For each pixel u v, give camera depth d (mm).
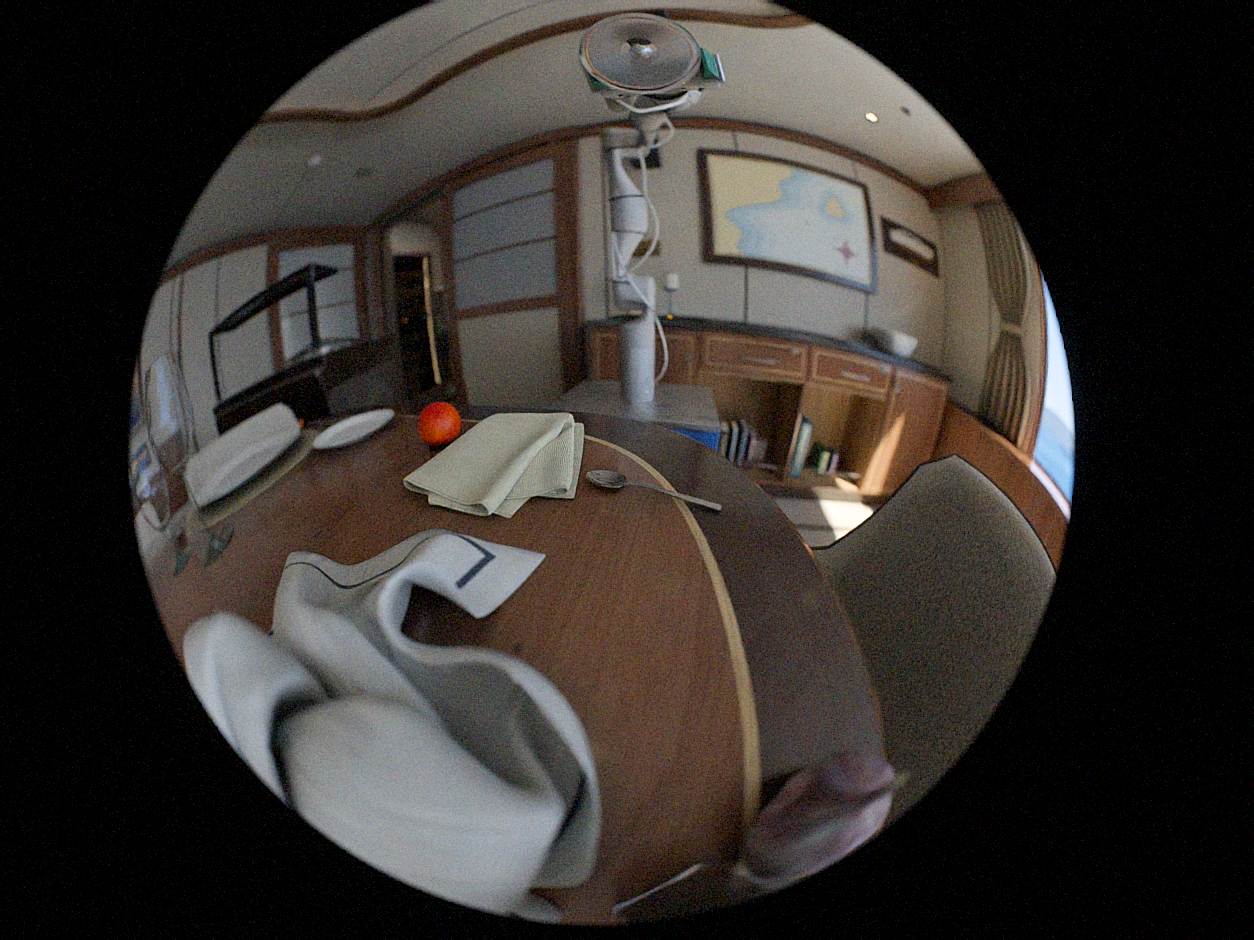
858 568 210
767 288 1243
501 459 254
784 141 769
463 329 1817
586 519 208
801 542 168
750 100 576
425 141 839
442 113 637
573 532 196
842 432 1404
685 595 145
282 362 1263
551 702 67
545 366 1768
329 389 668
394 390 1259
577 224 1326
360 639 71
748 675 97
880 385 942
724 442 1438
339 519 194
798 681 86
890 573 178
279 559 133
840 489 1215
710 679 99
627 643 121
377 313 1959
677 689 97
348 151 557
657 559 171
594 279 1496
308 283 503
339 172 693
